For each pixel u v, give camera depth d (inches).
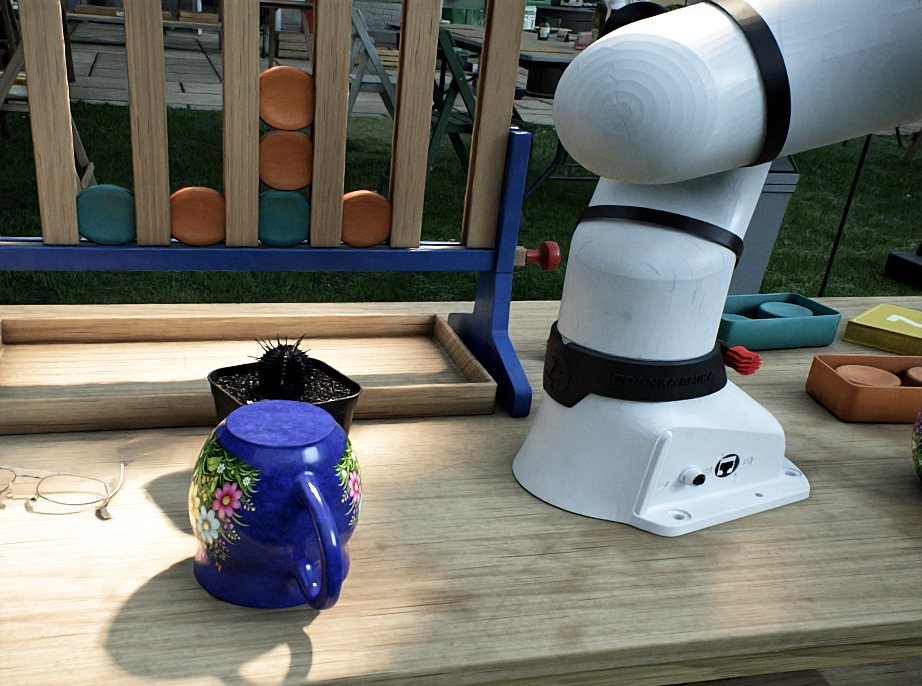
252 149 31.96
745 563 26.96
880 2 21.43
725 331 42.10
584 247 26.93
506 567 25.85
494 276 35.87
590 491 28.46
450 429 33.44
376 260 34.53
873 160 243.36
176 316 38.28
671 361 26.97
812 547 28.03
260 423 22.88
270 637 22.52
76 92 252.97
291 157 32.66
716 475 29.43
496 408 35.37
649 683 26.40
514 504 28.97
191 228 32.93
